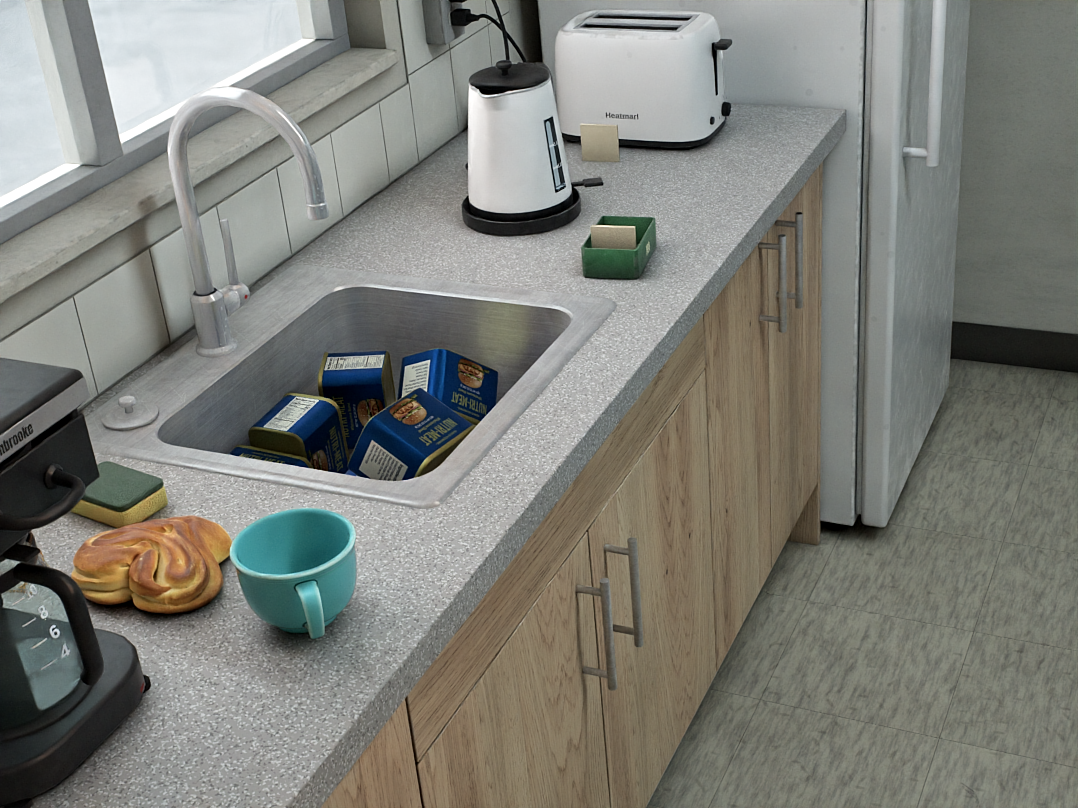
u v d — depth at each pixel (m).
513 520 1.617
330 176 2.363
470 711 1.674
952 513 3.178
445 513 1.639
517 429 1.786
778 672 2.778
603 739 2.082
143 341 2.008
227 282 2.157
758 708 2.697
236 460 1.770
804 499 2.957
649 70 2.510
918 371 3.168
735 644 2.857
